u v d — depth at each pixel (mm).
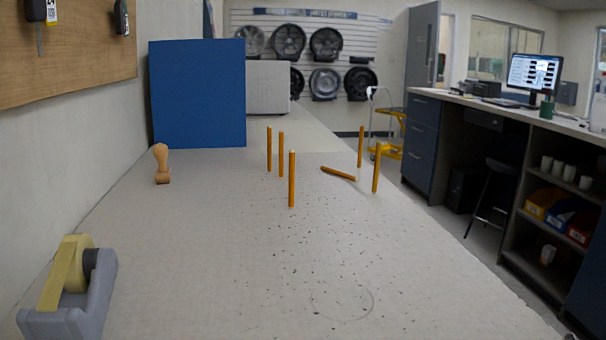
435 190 2594
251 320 288
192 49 773
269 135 664
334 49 4287
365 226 472
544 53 5108
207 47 778
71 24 388
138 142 777
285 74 1294
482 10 4658
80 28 418
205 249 402
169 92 795
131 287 317
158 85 784
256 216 496
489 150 2580
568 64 4891
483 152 2574
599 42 4202
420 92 2647
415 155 2806
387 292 329
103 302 267
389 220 490
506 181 2396
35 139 338
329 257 395
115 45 568
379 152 564
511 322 269
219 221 476
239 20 4128
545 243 1683
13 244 279
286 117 1318
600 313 1020
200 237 429
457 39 4743
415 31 4359
